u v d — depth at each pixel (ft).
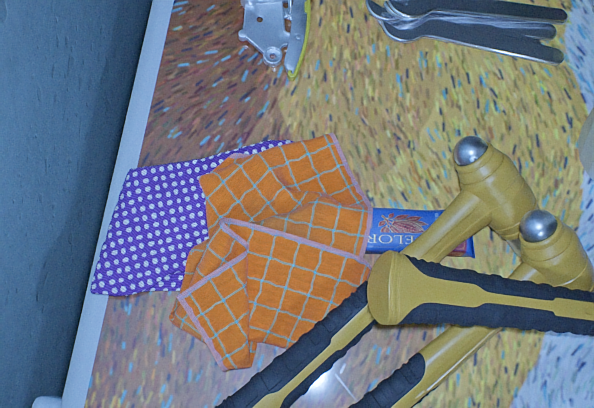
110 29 2.807
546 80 2.026
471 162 1.755
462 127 1.998
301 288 1.866
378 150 1.985
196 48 2.055
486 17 2.039
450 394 1.843
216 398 1.845
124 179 1.975
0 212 2.117
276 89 2.026
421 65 2.039
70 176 2.631
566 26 2.061
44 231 2.470
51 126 2.388
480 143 1.754
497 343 1.870
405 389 1.693
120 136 3.149
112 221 1.909
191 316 1.831
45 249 2.504
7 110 2.060
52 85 2.344
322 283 1.856
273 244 1.860
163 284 1.899
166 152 1.989
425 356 1.707
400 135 1.994
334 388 1.848
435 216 1.864
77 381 1.860
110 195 1.978
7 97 2.047
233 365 1.812
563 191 1.956
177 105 2.018
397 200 1.954
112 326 1.887
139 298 1.902
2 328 2.257
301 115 2.009
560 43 2.050
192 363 1.865
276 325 1.858
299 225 1.852
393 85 2.026
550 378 1.850
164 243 1.903
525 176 1.966
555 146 1.984
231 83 2.031
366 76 2.033
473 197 1.778
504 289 1.587
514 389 1.844
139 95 2.031
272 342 1.857
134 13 3.072
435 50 2.048
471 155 1.748
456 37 2.013
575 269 1.697
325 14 2.075
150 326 1.886
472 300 1.557
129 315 1.893
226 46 2.056
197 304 1.831
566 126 1.996
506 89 2.021
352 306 1.750
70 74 2.479
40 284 2.509
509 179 1.753
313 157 1.957
